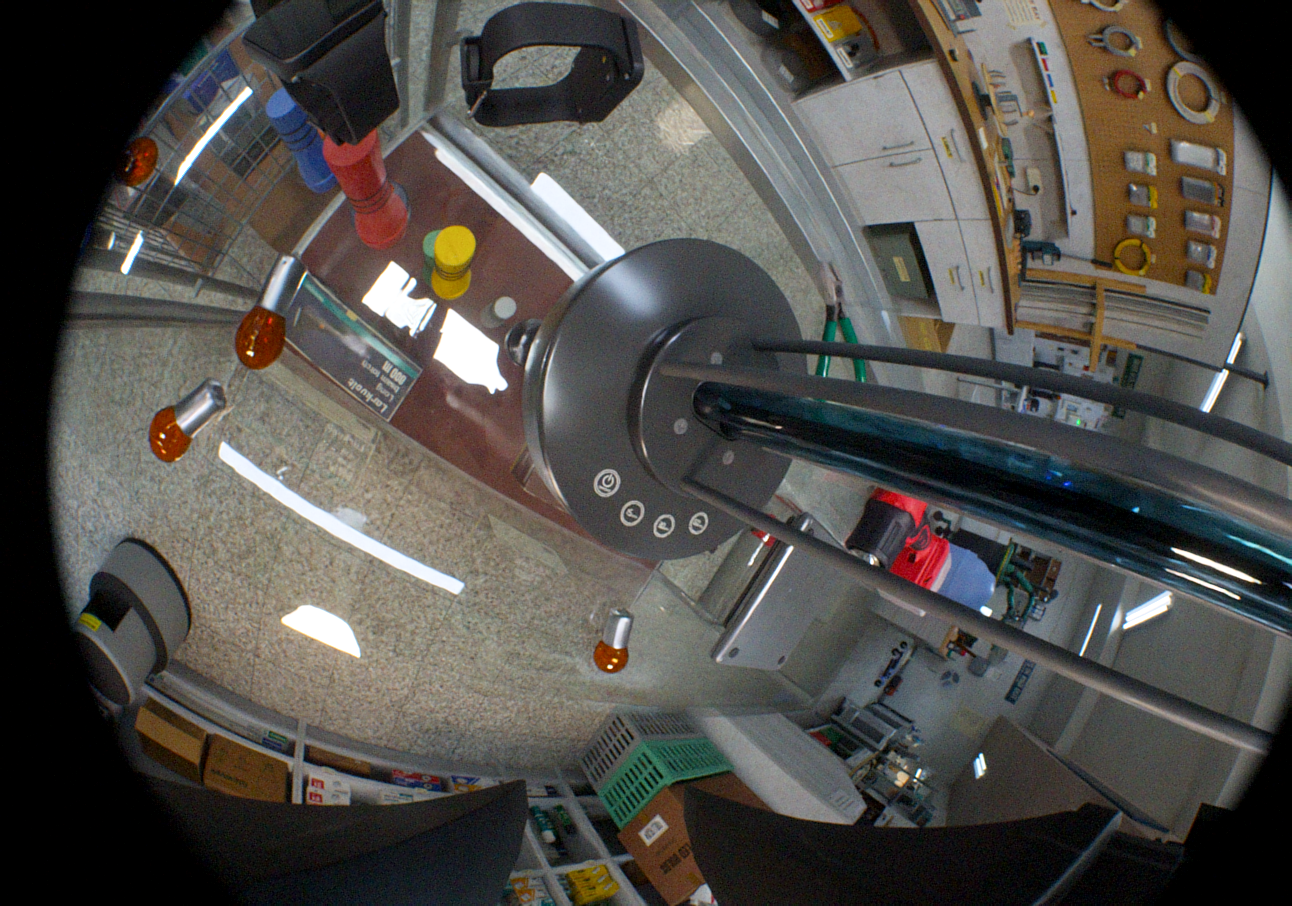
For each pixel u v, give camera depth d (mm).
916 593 86
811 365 1761
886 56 910
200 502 435
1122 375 3030
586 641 1387
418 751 993
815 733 2923
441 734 1054
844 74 829
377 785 696
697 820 54
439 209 429
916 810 2591
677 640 1707
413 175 380
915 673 5689
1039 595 4638
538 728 1341
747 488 213
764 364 182
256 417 545
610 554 803
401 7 140
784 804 1291
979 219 1013
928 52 657
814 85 1131
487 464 599
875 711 4988
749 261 174
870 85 798
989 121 819
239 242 379
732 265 169
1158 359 2331
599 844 1074
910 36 759
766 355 181
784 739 1761
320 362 330
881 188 1194
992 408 59
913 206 1173
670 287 153
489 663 1144
